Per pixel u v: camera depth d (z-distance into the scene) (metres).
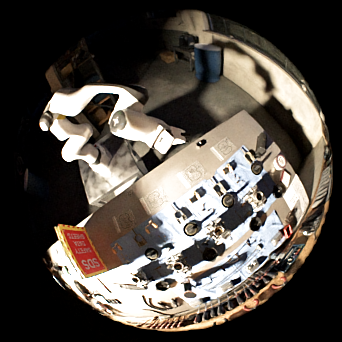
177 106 2.051
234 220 0.647
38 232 1.613
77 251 0.489
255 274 0.457
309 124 1.035
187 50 1.911
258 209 0.584
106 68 3.030
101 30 3.156
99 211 0.742
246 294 0.320
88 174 1.004
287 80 0.969
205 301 0.487
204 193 0.711
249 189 0.622
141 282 0.514
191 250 0.624
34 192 1.426
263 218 0.621
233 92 2.062
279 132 1.726
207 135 0.815
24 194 2.097
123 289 0.560
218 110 1.950
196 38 1.708
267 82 1.432
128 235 0.683
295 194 0.614
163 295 0.537
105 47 4.770
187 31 1.737
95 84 0.371
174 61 2.586
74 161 1.990
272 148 0.739
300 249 0.285
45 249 1.454
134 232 0.674
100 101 1.700
